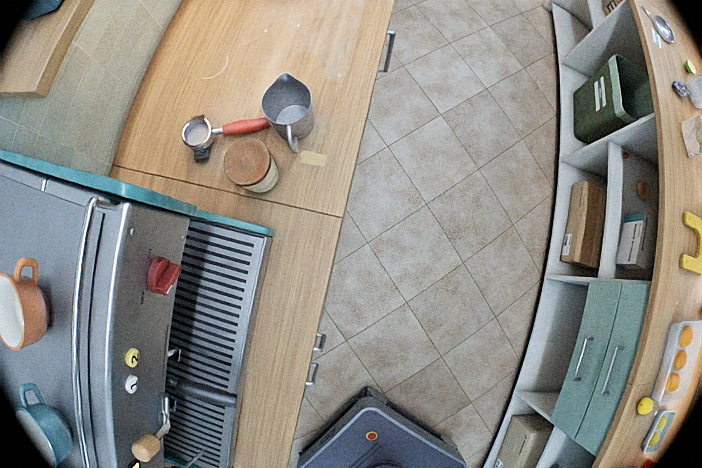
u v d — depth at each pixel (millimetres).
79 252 228
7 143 366
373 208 1642
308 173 739
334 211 732
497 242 1634
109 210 277
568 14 1675
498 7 1775
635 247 1008
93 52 534
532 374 1466
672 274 728
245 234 634
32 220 271
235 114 750
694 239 741
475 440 1532
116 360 276
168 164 737
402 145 1672
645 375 698
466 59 1727
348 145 746
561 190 1555
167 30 774
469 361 1577
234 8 781
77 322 225
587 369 971
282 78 643
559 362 1472
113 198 279
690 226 730
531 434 1207
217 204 730
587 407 886
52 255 268
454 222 1641
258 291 654
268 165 616
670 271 729
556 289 1508
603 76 1276
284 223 728
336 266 1614
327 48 769
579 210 1437
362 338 1584
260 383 695
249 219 728
